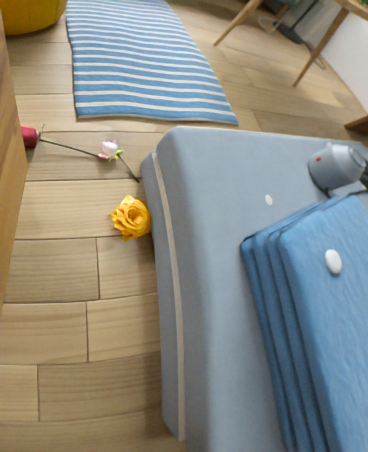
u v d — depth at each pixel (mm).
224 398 188
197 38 805
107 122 586
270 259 222
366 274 161
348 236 187
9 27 663
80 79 638
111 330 385
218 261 274
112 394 327
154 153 449
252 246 261
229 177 330
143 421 296
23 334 383
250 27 941
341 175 264
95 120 588
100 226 475
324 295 158
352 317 142
